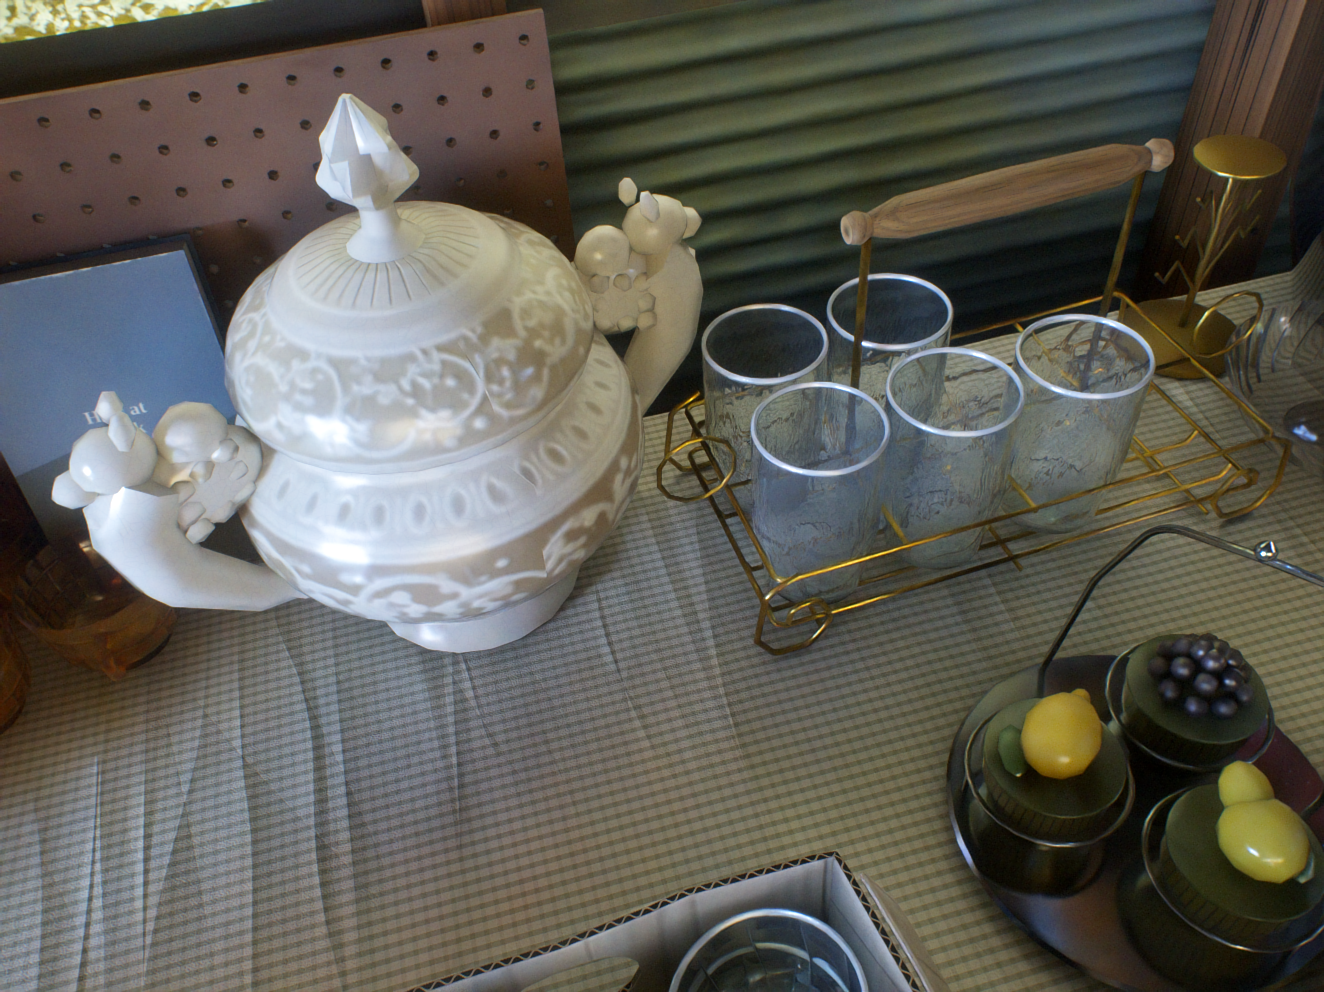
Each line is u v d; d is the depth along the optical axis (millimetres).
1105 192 984
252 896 570
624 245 620
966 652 646
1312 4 798
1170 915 519
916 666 641
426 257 529
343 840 588
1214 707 534
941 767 595
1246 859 469
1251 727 536
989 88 885
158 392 653
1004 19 850
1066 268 1044
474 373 514
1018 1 839
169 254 614
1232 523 701
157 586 560
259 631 693
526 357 526
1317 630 641
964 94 884
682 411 812
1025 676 616
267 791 612
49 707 662
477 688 651
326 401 509
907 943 423
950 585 681
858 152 895
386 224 527
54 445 655
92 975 547
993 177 566
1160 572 678
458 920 554
